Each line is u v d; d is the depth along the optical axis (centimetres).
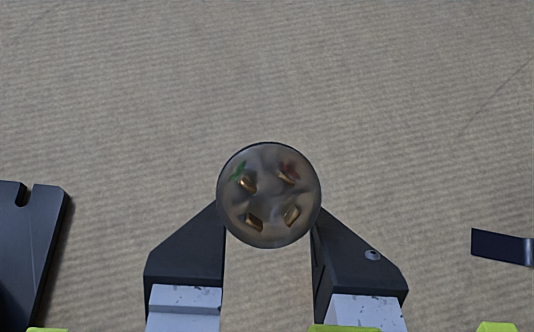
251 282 27.9
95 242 28.4
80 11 34.9
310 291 27.9
